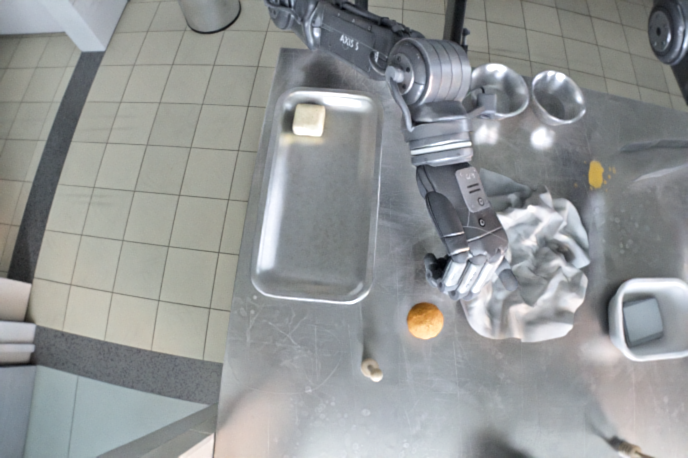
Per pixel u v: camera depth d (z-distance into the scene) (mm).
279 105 543
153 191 1479
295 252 506
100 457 290
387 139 553
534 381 468
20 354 1239
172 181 1491
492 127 562
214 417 527
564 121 524
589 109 577
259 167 539
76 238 1422
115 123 1560
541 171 545
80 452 1205
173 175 1497
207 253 1418
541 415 456
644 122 576
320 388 465
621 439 445
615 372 469
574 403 459
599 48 1720
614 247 517
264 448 443
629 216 530
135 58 1654
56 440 1212
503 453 443
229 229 1443
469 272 360
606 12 1795
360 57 418
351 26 418
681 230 525
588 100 582
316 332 483
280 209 518
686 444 440
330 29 454
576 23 1759
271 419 453
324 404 459
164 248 1419
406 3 1749
